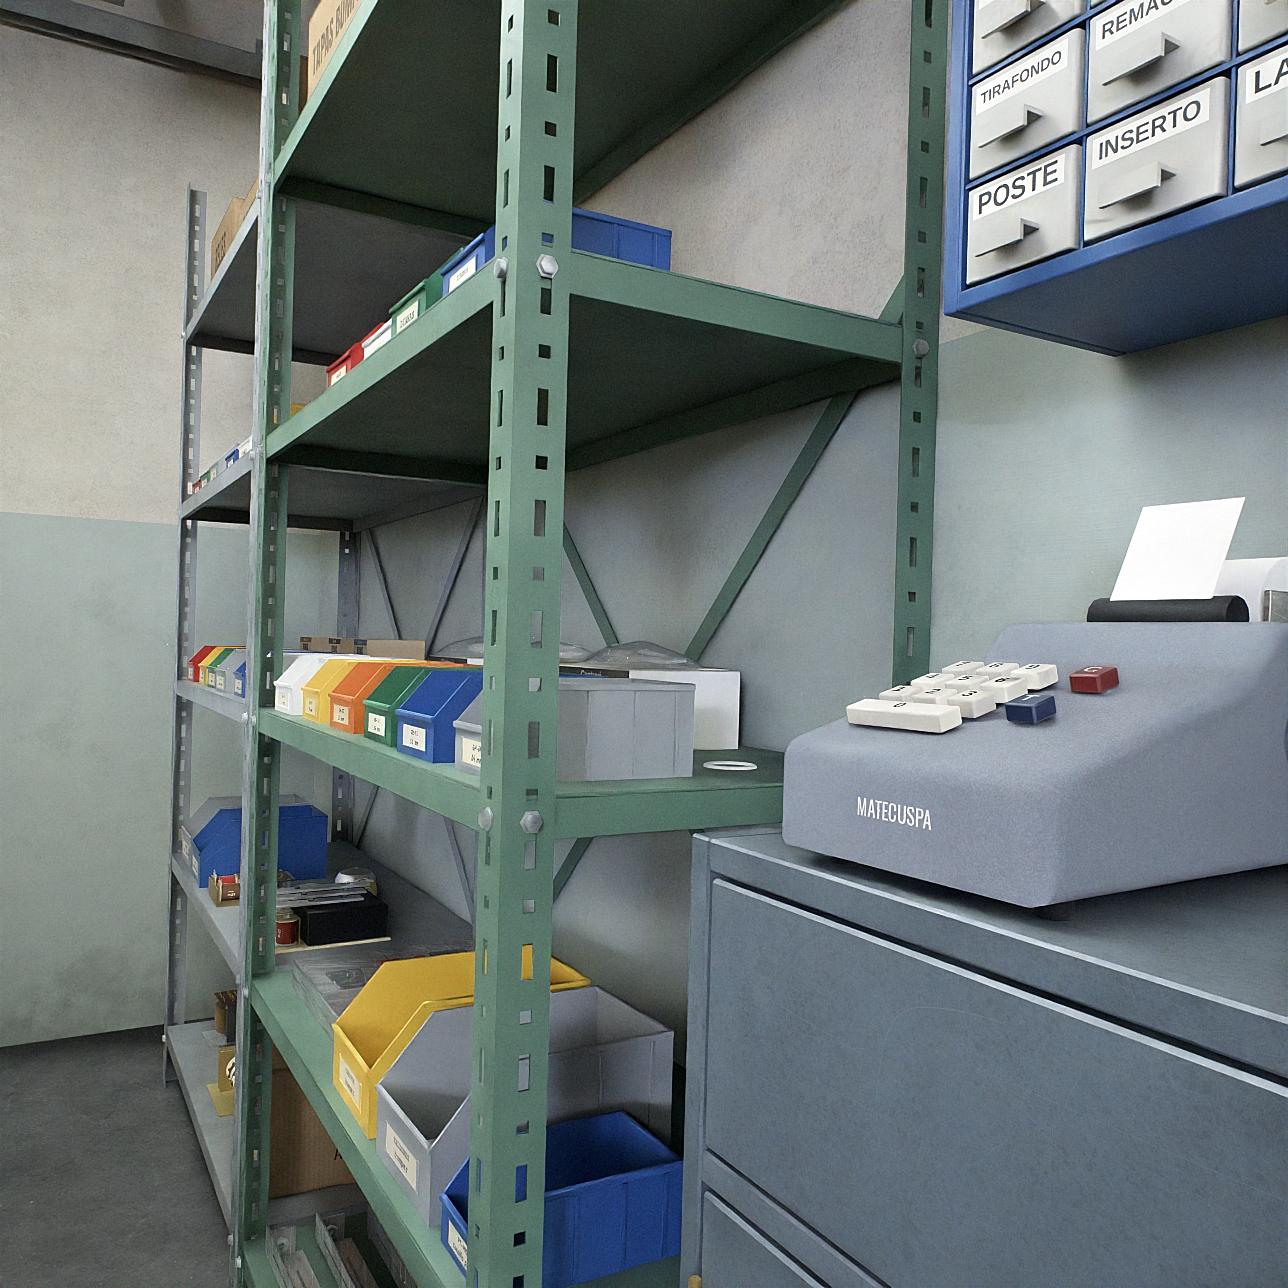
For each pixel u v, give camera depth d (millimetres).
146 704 2641
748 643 1148
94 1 2561
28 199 2499
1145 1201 356
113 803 2608
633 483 1375
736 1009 562
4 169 2474
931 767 459
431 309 883
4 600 2487
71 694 2559
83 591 2568
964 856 441
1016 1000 404
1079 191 599
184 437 2334
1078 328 698
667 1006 1273
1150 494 740
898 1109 457
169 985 2336
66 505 2548
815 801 518
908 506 899
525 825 725
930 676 557
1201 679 489
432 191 1559
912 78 894
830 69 1052
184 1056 2172
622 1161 936
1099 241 588
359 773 1037
